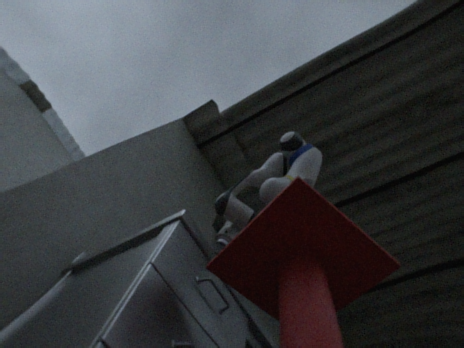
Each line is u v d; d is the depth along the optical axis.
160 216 1.635
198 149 2.716
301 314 0.439
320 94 2.449
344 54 2.295
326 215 0.565
